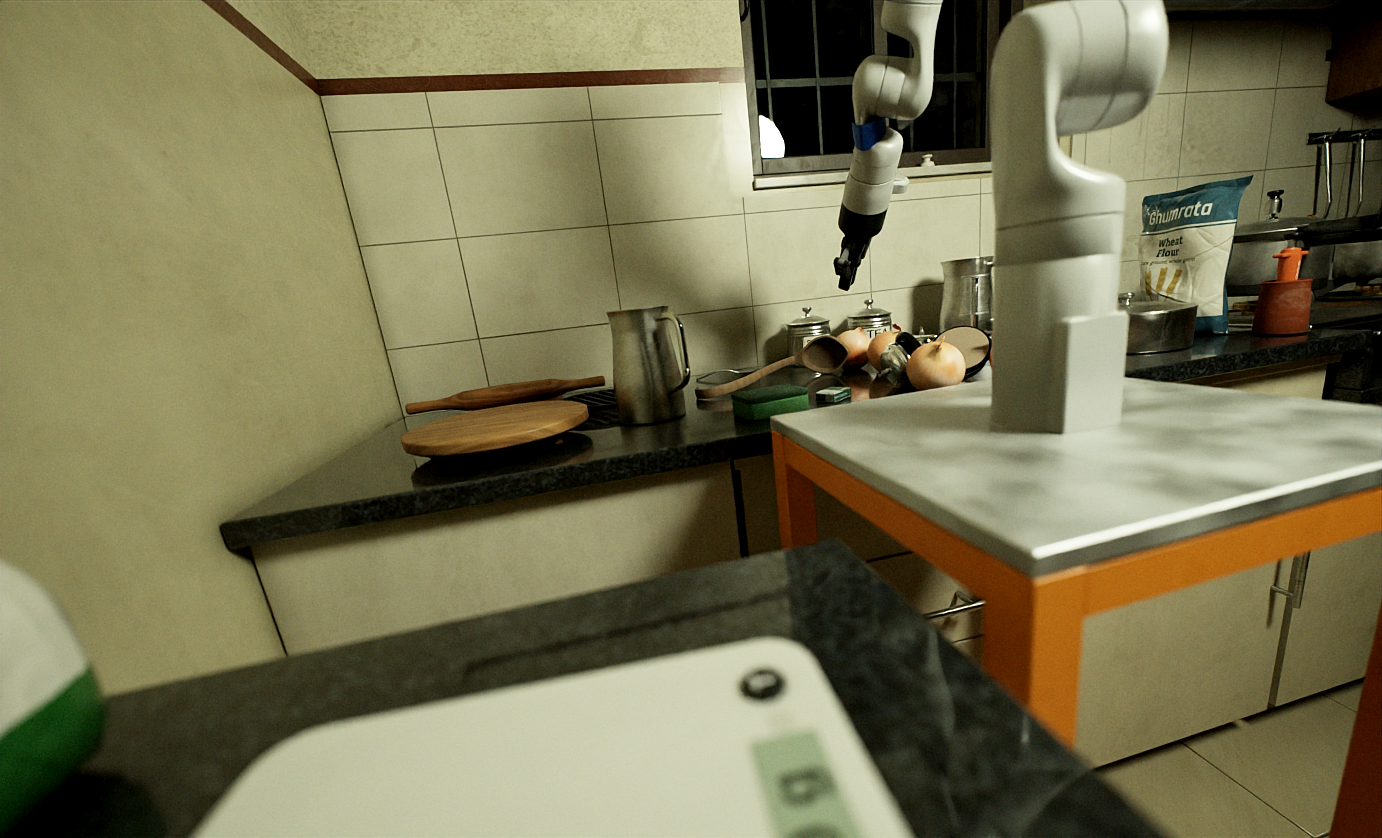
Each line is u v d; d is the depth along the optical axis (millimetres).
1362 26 1368
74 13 481
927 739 199
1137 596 297
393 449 808
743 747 183
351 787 185
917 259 1291
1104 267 418
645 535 688
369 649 297
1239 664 1039
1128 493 323
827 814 156
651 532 689
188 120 608
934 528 351
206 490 544
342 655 295
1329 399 930
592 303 1145
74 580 400
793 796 163
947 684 225
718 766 177
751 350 1247
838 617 278
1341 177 1529
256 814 179
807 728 188
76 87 471
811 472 539
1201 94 1368
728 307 1213
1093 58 381
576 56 1046
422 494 587
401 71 988
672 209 1140
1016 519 307
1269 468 336
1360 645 1115
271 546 592
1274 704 1096
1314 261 1065
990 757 189
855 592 299
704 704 204
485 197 1057
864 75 706
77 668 222
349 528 606
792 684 210
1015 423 472
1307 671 1093
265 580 598
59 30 463
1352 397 901
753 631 275
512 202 1069
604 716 204
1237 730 1151
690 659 231
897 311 1309
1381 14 1334
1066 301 425
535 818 166
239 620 559
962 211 1290
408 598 638
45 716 205
